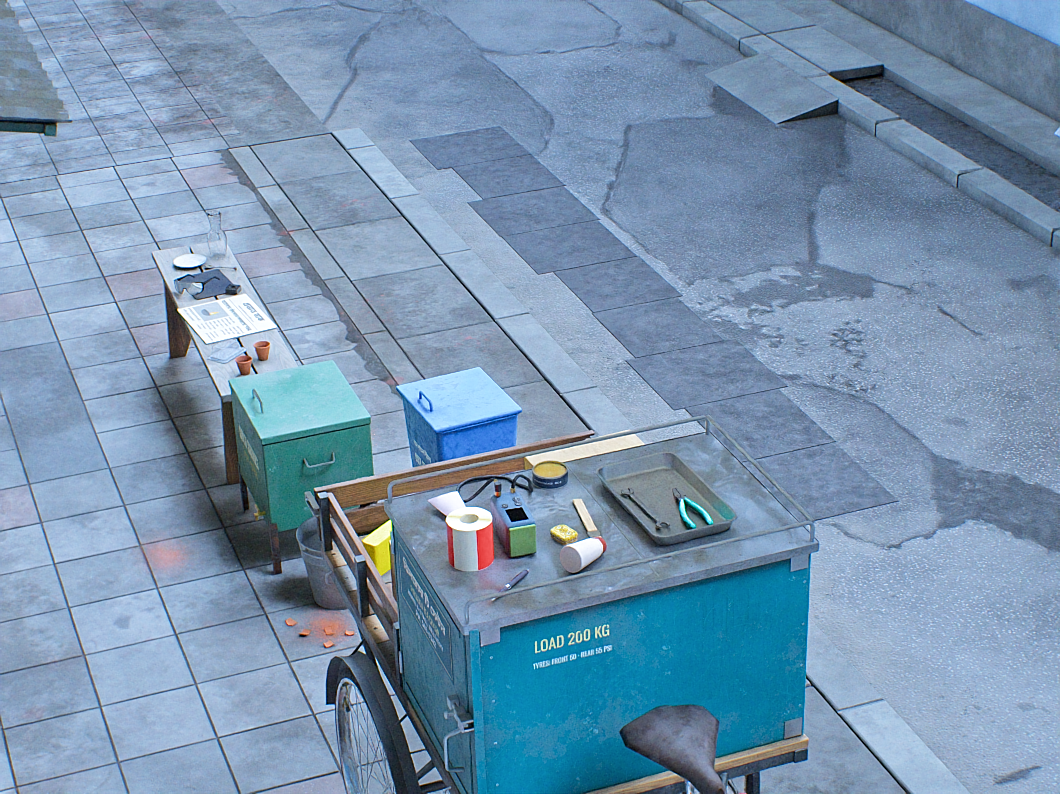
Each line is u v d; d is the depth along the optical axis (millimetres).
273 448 6636
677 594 4372
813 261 9044
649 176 10033
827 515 7076
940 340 8292
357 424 6708
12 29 4949
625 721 4475
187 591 6771
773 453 7483
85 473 7521
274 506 6732
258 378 6990
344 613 6623
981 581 6676
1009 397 7828
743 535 4474
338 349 8392
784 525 4507
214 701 6208
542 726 4395
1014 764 5816
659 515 4560
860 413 7748
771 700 4607
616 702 4442
